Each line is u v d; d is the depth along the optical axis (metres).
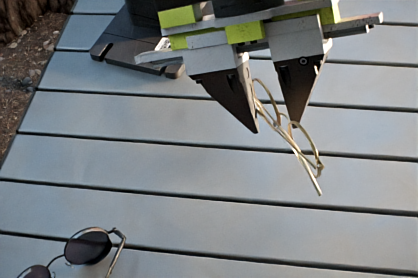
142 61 0.717
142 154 0.973
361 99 0.977
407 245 0.844
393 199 0.882
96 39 1.112
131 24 1.104
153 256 0.881
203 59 0.691
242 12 0.663
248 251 0.868
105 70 1.071
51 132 1.017
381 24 1.058
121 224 0.913
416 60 1.004
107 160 0.974
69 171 0.972
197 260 0.870
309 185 0.910
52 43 2.240
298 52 0.668
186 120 0.996
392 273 0.832
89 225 0.919
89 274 0.878
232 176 0.933
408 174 0.900
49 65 1.093
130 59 1.062
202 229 0.894
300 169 0.926
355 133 0.946
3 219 0.941
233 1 0.662
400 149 0.923
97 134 1.003
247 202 0.915
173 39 0.702
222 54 0.685
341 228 0.869
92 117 1.022
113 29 1.103
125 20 1.111
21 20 2.276
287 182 0.917
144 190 0.940
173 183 0.939
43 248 0.907
